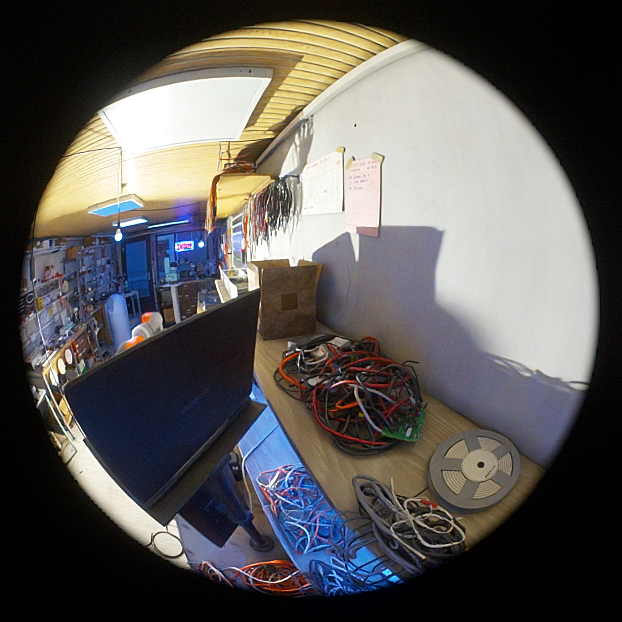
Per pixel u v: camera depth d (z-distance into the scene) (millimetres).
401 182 458
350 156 599
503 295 292
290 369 591
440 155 340
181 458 269
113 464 137
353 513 215
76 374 1986
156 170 1268
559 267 178
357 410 374
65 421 1169
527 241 229
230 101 570
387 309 577
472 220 324
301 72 472
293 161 962
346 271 721
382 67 345
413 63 256
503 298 292
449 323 409
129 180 1248
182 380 261
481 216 304
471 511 157
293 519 409
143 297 5885
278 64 411
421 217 433
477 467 225
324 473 291
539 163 150
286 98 668
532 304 238
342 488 261
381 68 350
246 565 380
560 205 144
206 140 897
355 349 580
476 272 339
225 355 353
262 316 731
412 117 359
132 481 161
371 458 314
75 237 2553
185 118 610
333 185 704
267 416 885
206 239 6393
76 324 2220
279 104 718
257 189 1399
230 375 382
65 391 95
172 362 239
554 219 166
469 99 207
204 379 309
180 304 4807
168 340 227
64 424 1181
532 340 239
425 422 377
